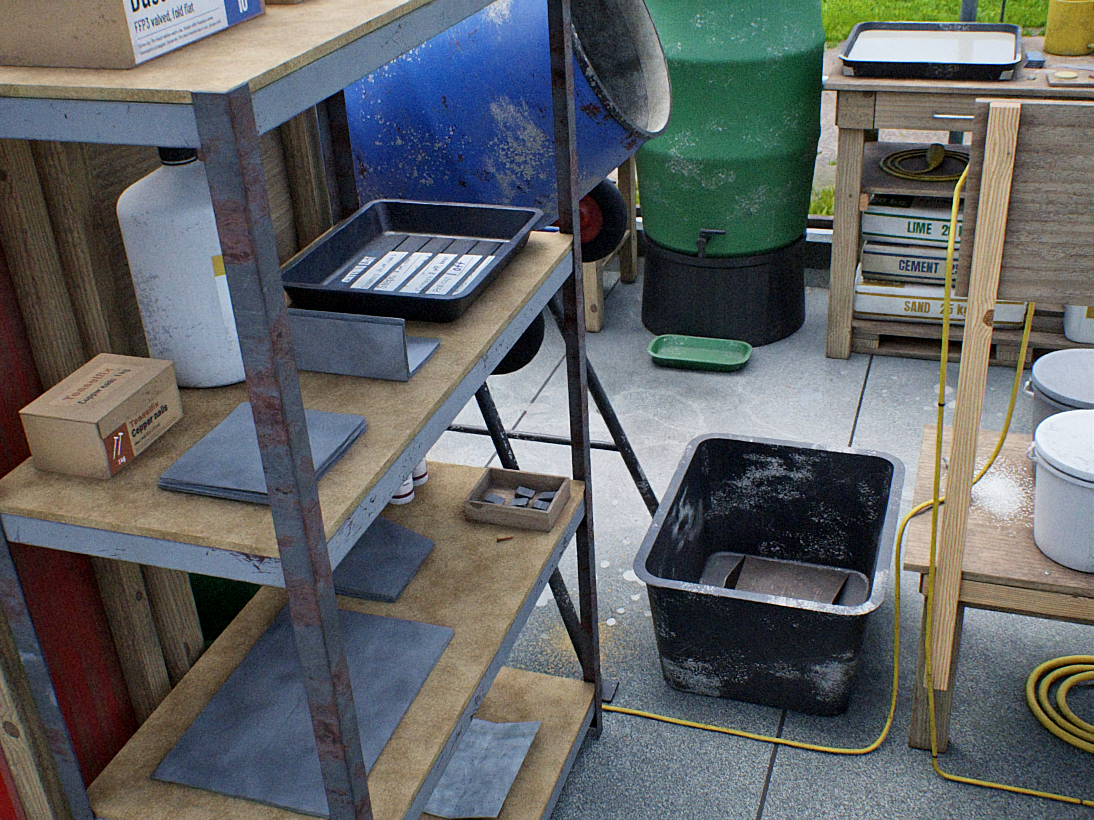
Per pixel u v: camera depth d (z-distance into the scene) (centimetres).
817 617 233.1
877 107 341.3
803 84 358.7
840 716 248.0
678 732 246.2
